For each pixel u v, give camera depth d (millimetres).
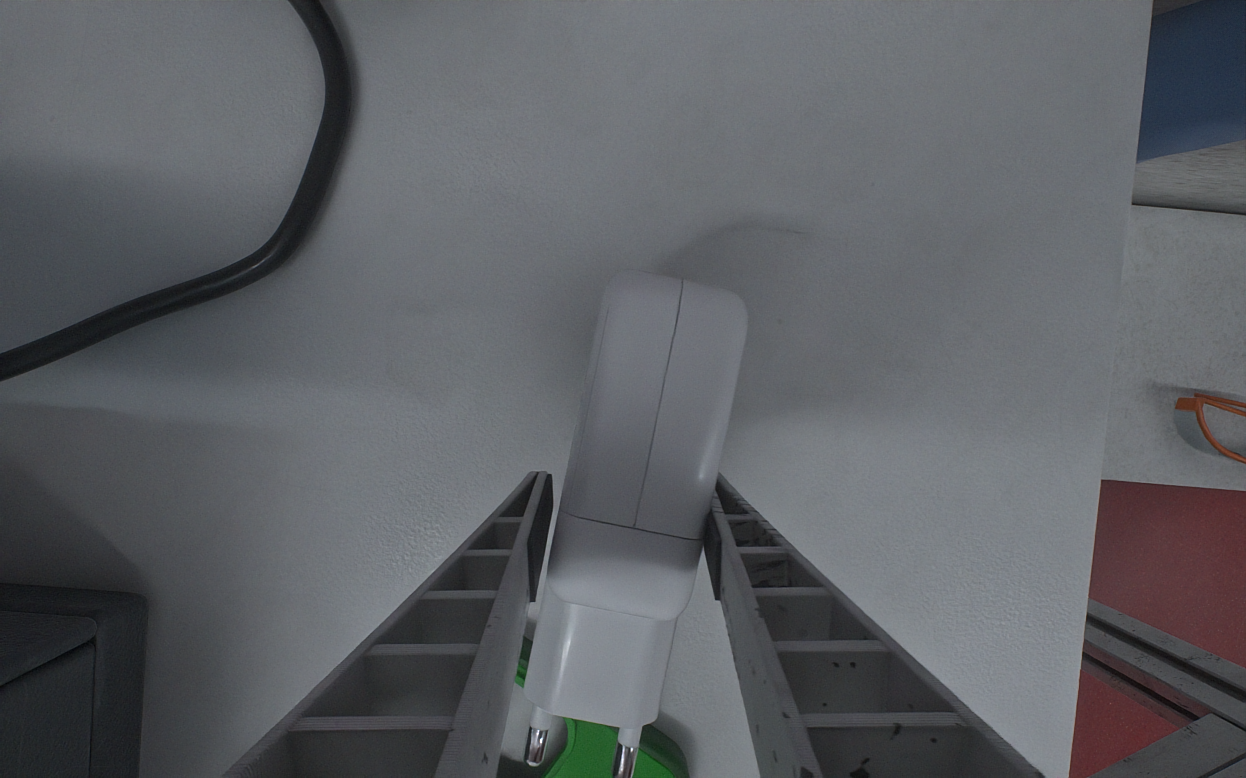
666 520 126
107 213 188
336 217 189
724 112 190
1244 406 701
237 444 191
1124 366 732
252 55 187
